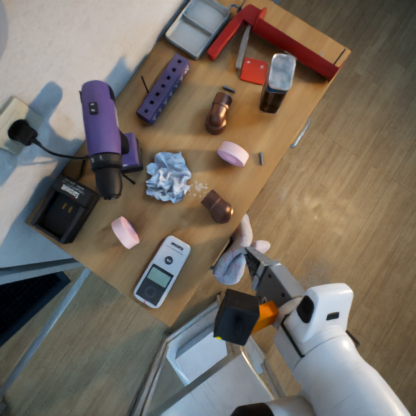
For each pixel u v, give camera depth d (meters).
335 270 1.509
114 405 1.432
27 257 0.762
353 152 1.582
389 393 0.296
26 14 0.386
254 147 0.677
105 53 0.567
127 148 0.595
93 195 0.620
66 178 0.615
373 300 1.492
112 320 1.478
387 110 1.609
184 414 0.662
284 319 0.376
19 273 0.774
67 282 1.496
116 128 0.484
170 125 0.682
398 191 1.557
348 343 0.341
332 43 0.707
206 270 0.644
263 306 0.396
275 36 0.659
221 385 0.670
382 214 1.543
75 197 0.610
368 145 1.586
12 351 1.460
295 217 1.540
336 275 1.506
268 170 0.670
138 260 0.646
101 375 1.448
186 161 0.672
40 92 0.482
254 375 0.672
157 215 0.658
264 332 1.473
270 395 0.668
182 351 1.254
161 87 0.661
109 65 0.599
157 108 0.656
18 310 1.474
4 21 0.287
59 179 0.614
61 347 1.463
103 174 0.461
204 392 0.668
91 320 1.478
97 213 0.658
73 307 1.485
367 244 1.524
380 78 1.631
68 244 0.650
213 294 1.494
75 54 0.501
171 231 0.654
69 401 1.434
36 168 0.586
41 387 1.441
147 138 0.679
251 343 1.334
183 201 0.662
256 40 0.707
